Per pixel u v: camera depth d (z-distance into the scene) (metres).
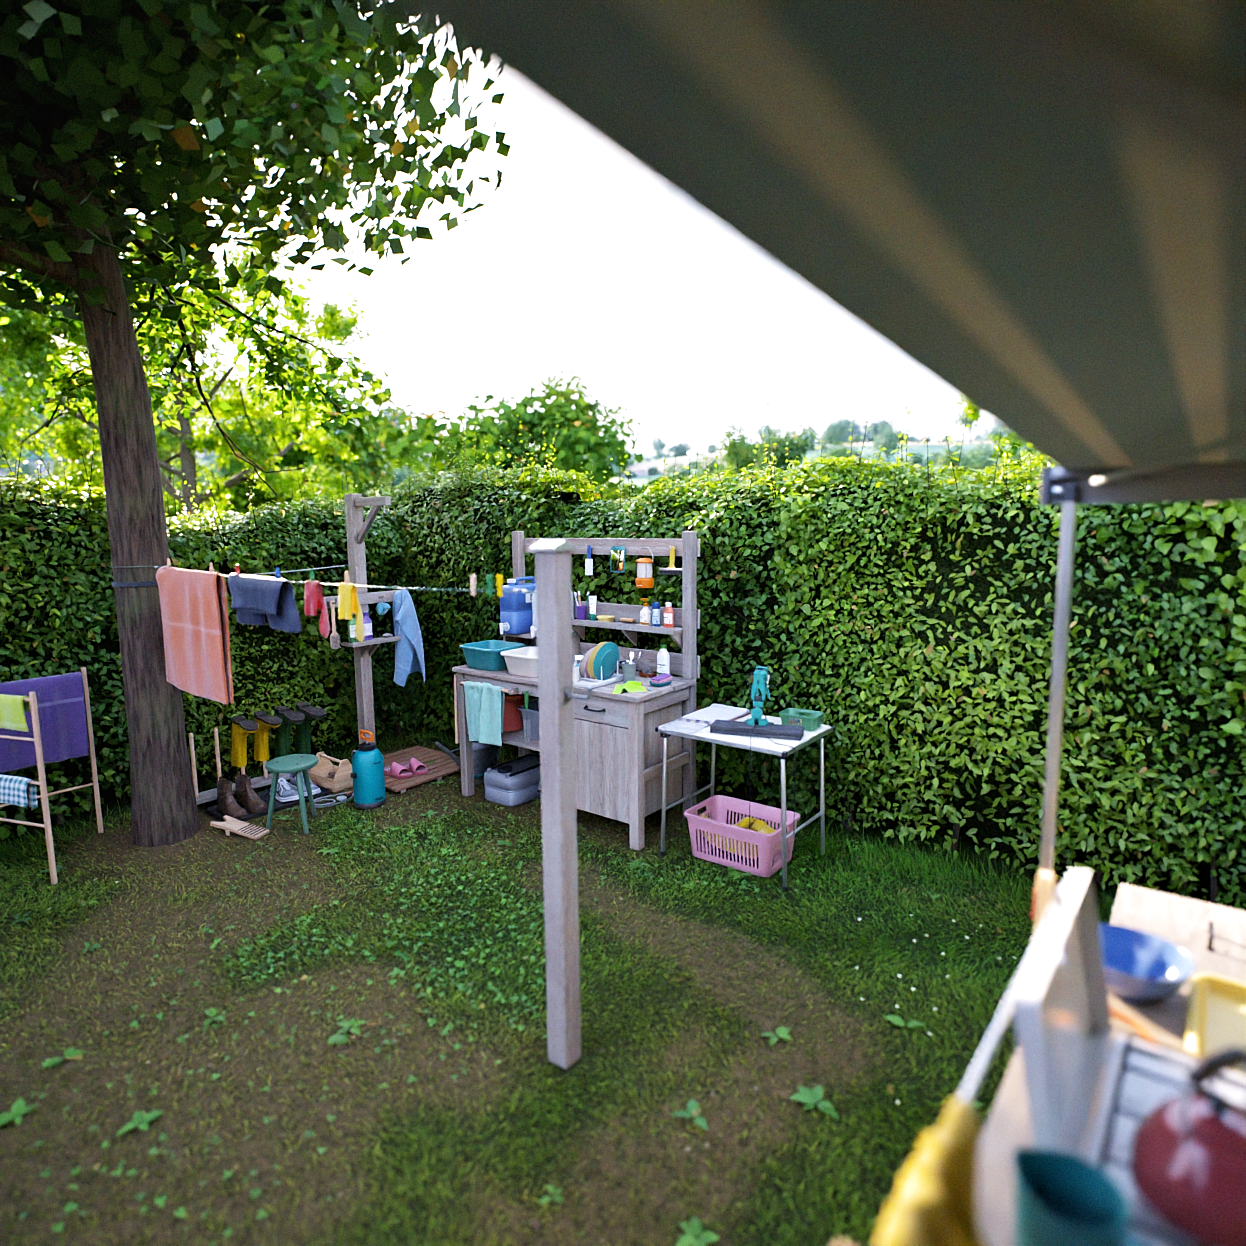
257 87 2.861
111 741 4.783
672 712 4.448
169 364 4.845
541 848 4.225
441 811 4.784
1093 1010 1.385
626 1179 2.099
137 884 3.842
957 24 0.256
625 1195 2.049
